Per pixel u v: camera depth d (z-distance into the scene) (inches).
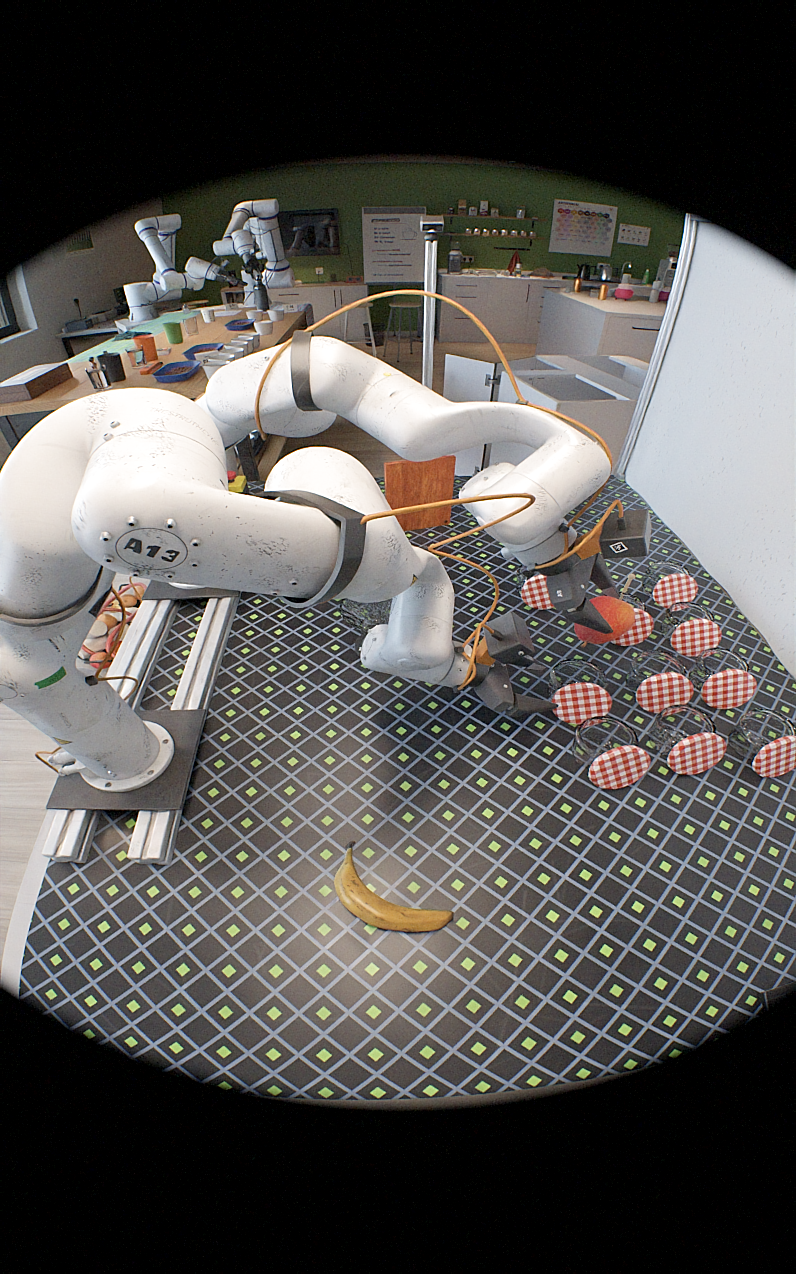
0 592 13.65
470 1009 18.52
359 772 27.32
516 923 21.28
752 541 35.99
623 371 94.92
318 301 218.87
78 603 15.12
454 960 20.10
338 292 215.85
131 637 35.66
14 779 55.53
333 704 30.91
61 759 24.38
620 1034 17.33
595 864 23.30
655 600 37.41
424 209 187.95
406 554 17.05
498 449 88.78
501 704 25.90
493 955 20.23
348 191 188.46
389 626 22.93
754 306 30.87
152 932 20.70
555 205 193.94
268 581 12.24
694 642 33.19
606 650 34.47
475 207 196.39
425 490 43.29
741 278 31.09
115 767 23.41
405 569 17.28
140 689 31.05
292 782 26.84
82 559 13.49
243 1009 18.38
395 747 28.55
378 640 24.38
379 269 207.54
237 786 26.63
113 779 24.35
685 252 35.60
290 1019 18.15
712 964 19.34
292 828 24.85
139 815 23.67
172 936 20.62
